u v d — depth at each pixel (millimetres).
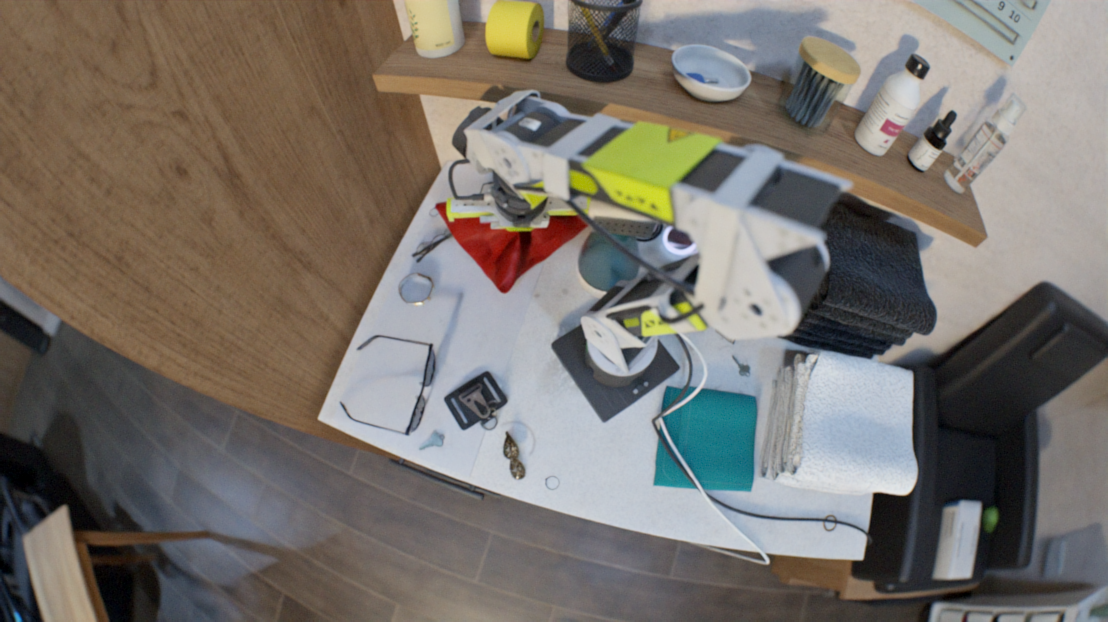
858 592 742
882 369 488
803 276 236
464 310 663
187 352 338
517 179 380
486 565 1218
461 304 668
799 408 491
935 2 264
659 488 537
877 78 394
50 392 1372
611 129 323
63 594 390
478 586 1183
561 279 690
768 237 212
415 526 1274
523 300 670
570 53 464
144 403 1419
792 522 500
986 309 632
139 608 927
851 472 417
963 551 612
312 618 1078
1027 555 491
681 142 275
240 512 1244
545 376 615
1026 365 560
